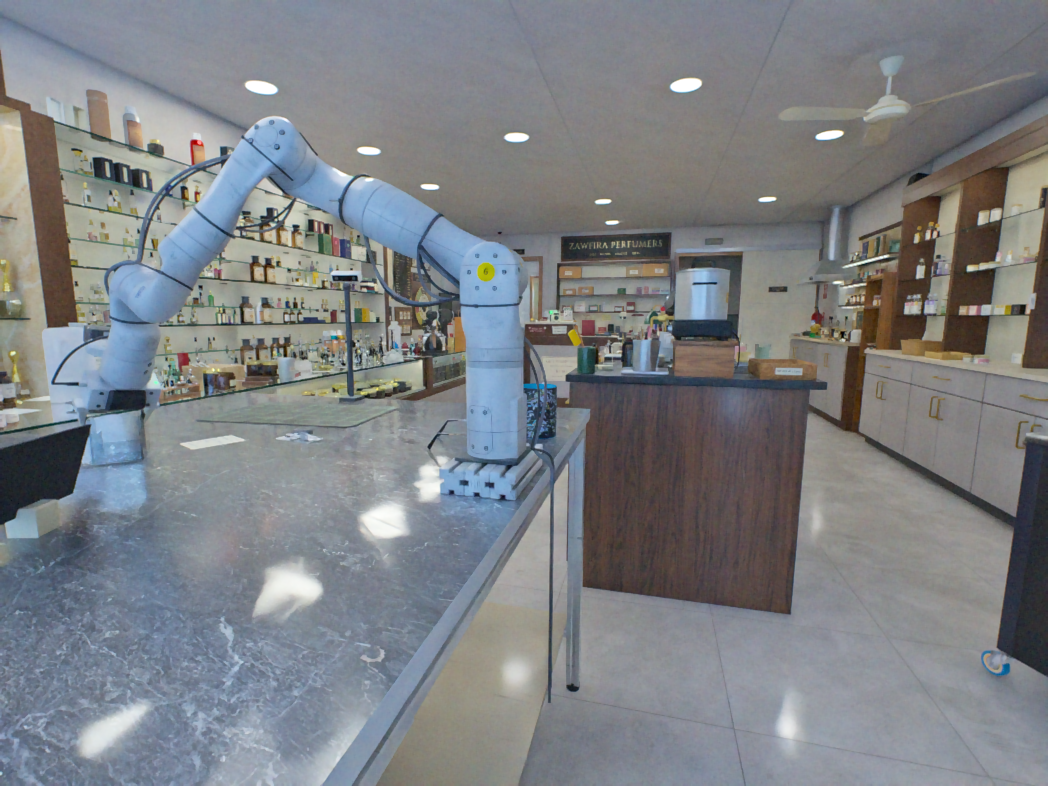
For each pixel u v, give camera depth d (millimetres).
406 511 717
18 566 558
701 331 2007
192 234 822
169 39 2652
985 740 1428
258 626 450
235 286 3872
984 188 3660
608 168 4936
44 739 329
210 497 772
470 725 1179
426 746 1121
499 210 6872
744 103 3438
